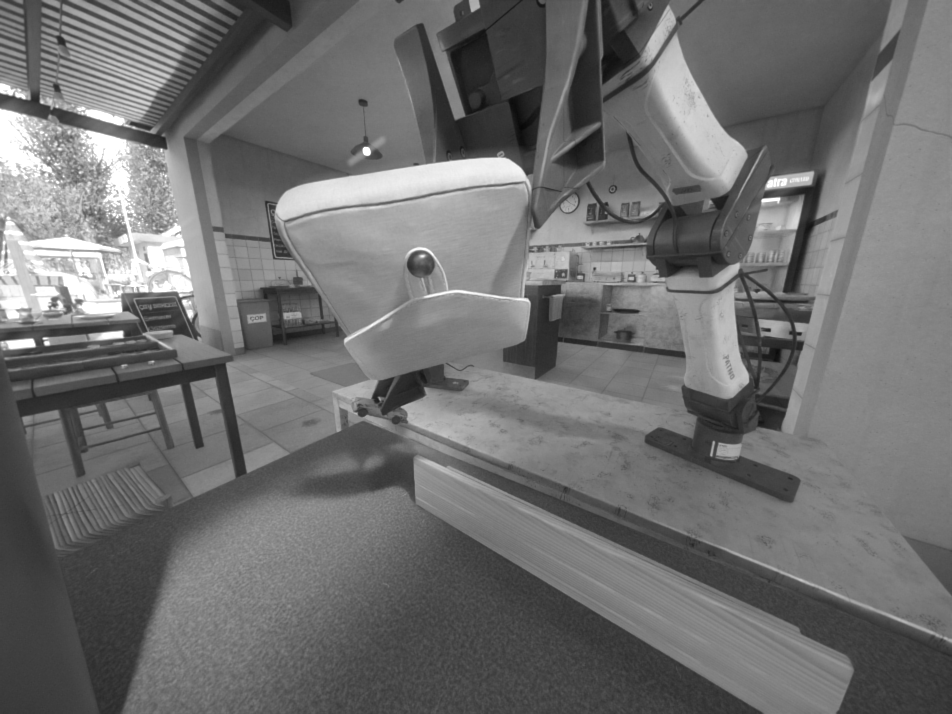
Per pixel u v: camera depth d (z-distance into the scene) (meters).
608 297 4.351
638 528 0.392
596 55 0.156
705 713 0.210
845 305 0.725
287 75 2.115
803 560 0.326
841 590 0.294
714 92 2.847
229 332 3.567
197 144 3.137
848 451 0.767
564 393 0.797
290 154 4.334
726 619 0.212
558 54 0.147
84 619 0.265
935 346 0.662
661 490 0.432
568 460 0.503
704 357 0.417
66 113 2.752
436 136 0.189
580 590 0.277
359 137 3.798
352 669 0.232
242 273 4.079
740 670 0.213
